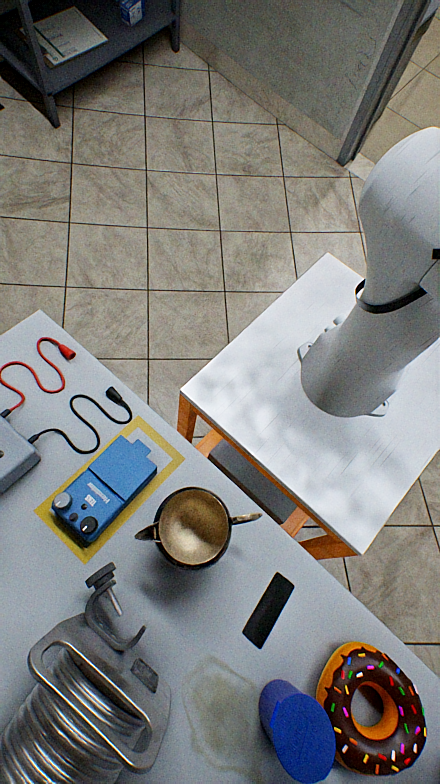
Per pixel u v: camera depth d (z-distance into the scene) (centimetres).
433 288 46.0
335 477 69.7
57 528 51.8
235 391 74.0
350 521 67.3
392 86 208.9
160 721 35.9
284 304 82.2
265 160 208.4
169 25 231.1
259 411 73.0
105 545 51.5
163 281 176.7
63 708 37.4
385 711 46.9
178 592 50.4
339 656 47.4
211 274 180.5
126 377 158.3
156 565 51.2
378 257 49.0
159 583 50.5
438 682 50.0
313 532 143.2
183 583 50.8
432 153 43.3
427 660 133.1
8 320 162.6
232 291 178.4
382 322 54.0
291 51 196.6
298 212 198.3
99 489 51.4
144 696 37.3
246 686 47.8
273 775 45.6
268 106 218.8
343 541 67.2
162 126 209.7
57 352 60.7
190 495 50.7
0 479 49.8
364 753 43.9
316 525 144.2
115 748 31.5
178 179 198.7
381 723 46.4
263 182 203.2
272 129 216.3
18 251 174.8
